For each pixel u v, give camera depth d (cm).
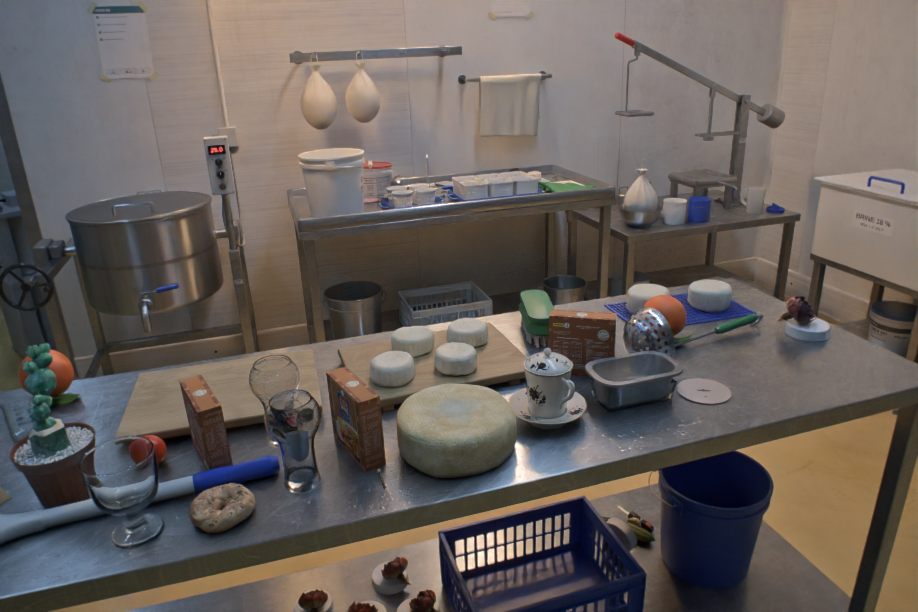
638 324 131.7
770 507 224.7
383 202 289.3
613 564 158.5
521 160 356.1
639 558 172.7
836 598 156.8
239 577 203.6
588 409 121.6
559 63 344.1
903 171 301.4
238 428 119.8
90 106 286.1
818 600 156.5
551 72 344.5
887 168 328.3
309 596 154.2
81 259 257.3
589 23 341.7
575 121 357.9
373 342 145.8
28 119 280.4
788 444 259.1
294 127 315.3
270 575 204.1
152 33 283.9
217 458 104.3
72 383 138.7
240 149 311.2
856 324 325.1
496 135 336.7
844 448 254.8
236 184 315.2
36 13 268.4
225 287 331.1
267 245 330.4
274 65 303.3
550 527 185.4
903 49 310.0
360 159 270.7
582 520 172.8
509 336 153.4
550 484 103.8
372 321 306.8
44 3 268.1
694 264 414.8
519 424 117.7
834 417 119.3
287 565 208.0
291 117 313.3
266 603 162.8
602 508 192.1
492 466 104.3
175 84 293.5
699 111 378.9
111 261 250.5
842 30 341.0
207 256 272.0
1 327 406.5
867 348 140.3
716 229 322.2
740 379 129.9
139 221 246.4
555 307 169.1
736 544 155.7
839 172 356.8
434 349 141.3
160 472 107.7
